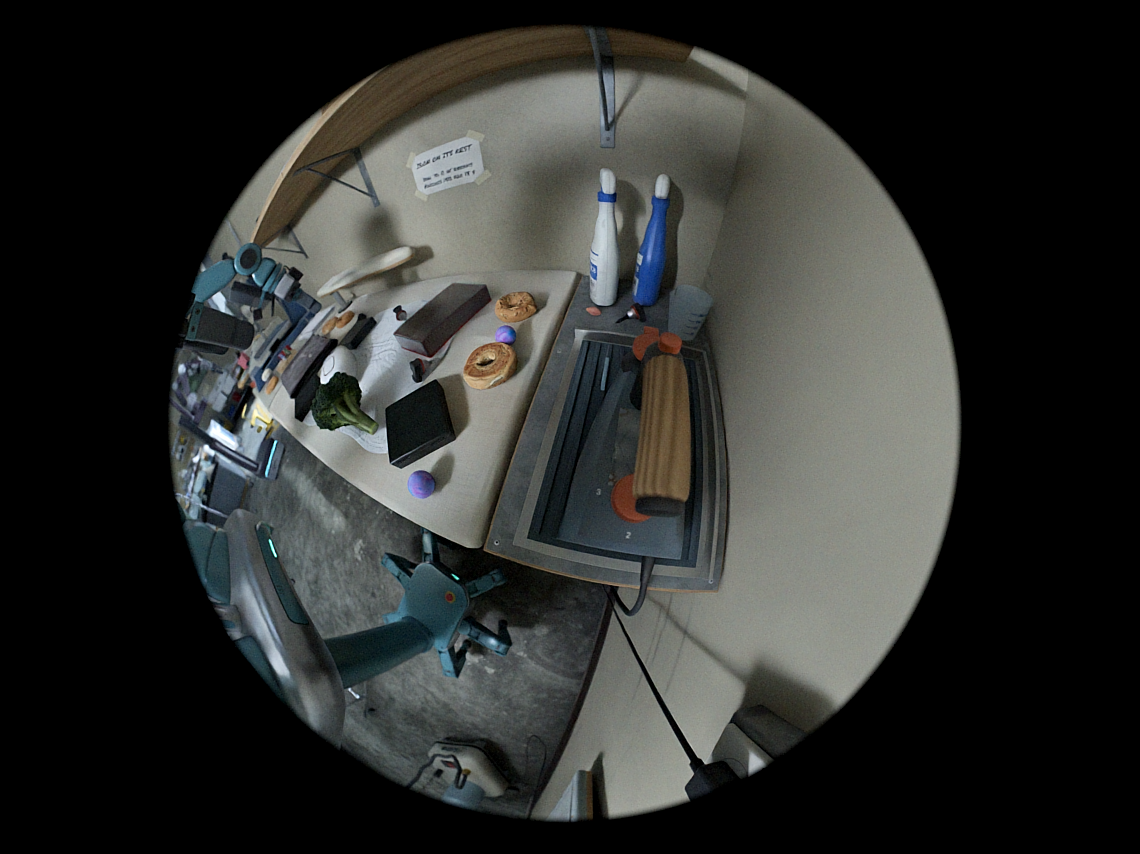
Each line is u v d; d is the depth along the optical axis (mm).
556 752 369
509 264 535
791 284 152
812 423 134
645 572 173
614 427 217
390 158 223
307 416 350
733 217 250
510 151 260
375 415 327
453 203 375
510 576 922
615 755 135
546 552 231
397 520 1056
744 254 244
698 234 346
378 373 380
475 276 537
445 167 282
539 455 287
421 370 338
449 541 948
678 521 172
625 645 433
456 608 640
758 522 185
